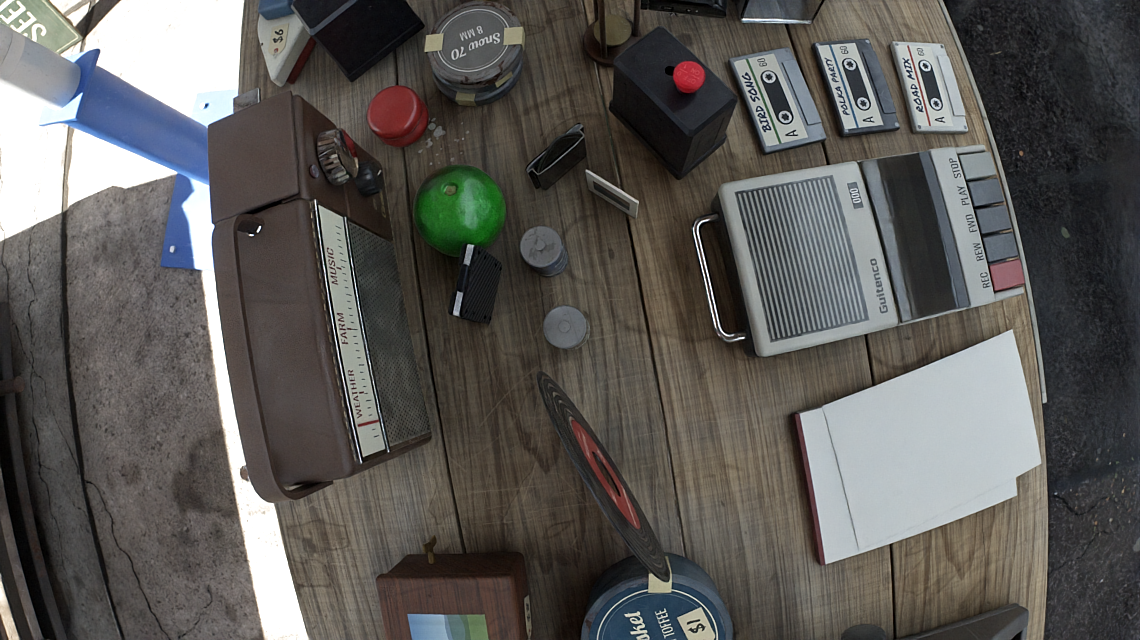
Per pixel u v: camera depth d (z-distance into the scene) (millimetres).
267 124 342
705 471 472
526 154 497
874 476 449
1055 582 1125
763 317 414
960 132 464
